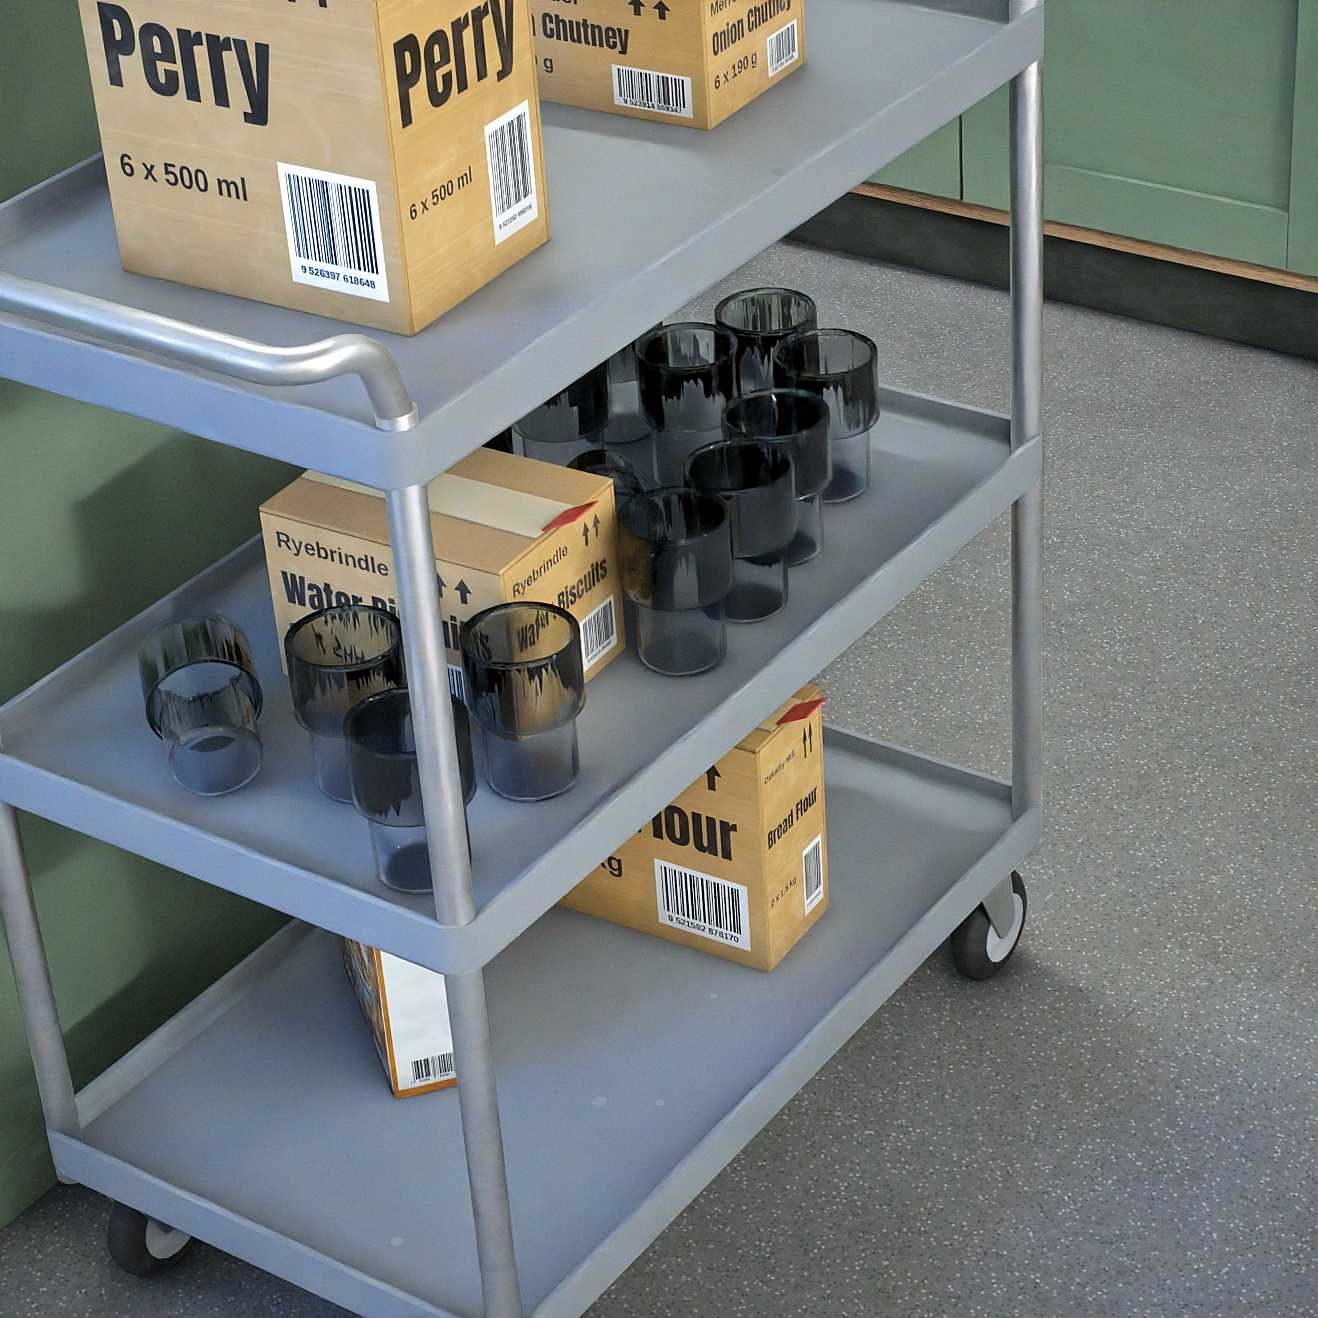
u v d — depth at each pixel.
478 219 1.988
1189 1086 2.617
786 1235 2.496
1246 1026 2.678
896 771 2.761
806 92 2.248
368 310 1.963
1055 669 3.165
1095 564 3.332
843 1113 2.615
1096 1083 2.627
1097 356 3.733
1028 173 2.366
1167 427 3.575
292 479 2.613
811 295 3.919
